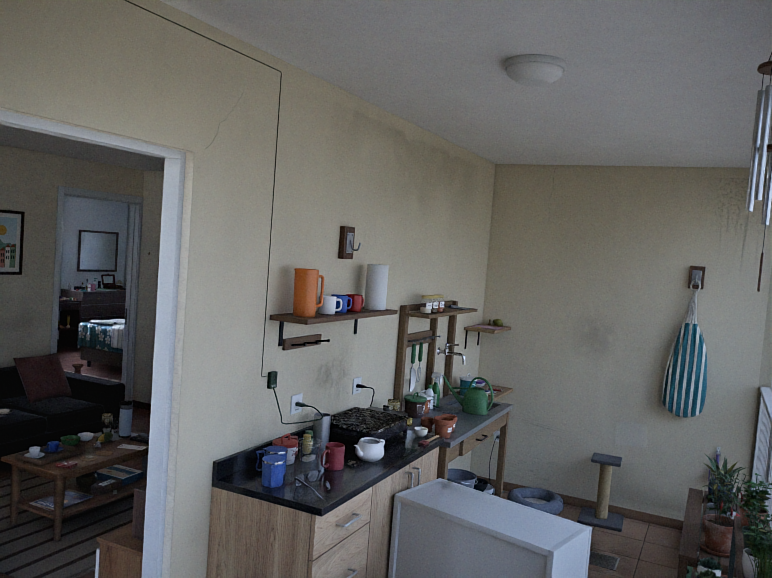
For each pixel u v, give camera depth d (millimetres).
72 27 1936
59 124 1970
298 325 3123
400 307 4088
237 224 2667
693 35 2163
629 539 4696
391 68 2830
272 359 2964
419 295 4343
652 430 5006
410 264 4173
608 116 3426
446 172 4556
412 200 4112
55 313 6295
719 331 4801
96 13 2002
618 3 1947
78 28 1953
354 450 3188
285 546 2528
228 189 2600
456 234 4833
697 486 4884
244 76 2622
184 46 2328
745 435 4745
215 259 2571
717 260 4797
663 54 2377
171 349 2461
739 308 4744
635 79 2718
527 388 5401
